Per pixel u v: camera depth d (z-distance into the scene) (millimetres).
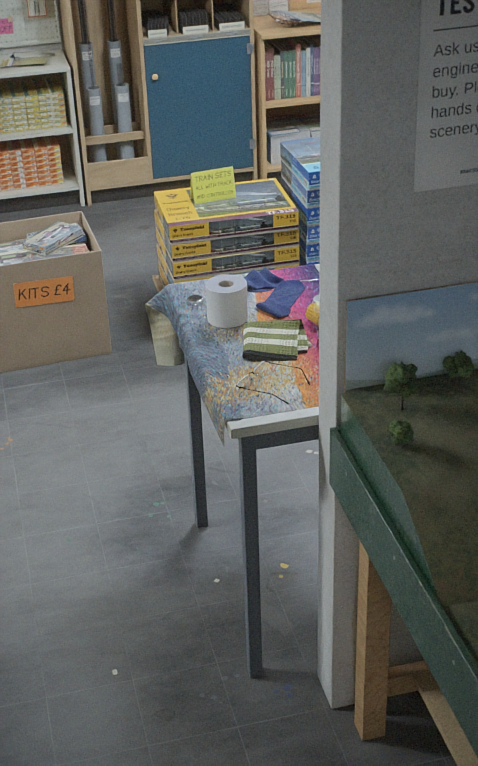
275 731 2803
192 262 4336
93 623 3152
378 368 2351
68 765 2737
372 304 2269
